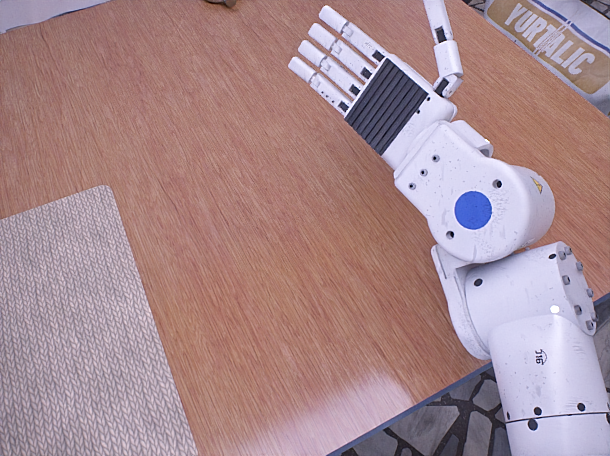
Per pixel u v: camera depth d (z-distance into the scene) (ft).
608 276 1.908
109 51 2.753
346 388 1.680
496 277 1.358
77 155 2.307
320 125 2.395
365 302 1.861
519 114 2.423
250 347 1.767
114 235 2.031
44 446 1.570
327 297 1.875
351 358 1.740
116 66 2.676
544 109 2.442
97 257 1.972
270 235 2.038
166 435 1.587
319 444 1.580
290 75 2.610
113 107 2.490
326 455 1.568
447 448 3.850
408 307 1.847
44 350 1.754
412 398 1.658
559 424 1.155
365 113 1.631
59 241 2.018
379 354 1.746
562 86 2.538
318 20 2.889
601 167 2.223
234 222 2.077
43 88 2.584
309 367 1.723
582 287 1.369
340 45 1.688
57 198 2.163
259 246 2.008
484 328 1.359
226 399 1.664
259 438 1.592
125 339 1.775
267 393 1.674
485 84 2.551
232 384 1.693
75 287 1.897
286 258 1.975
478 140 1.427
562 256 1.290
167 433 1.591
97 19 2.933
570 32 3.763
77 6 2.982
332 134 2.360
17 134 2.393
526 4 3.999
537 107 2.450
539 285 1.268
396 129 1.568
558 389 1.183
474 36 2.785
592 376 1.201
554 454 1.139
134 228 2.067
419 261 1.959
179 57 2.711
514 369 1.264
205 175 2.226
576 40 3.722
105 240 2.018
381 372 1.710
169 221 2.085
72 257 1.974
